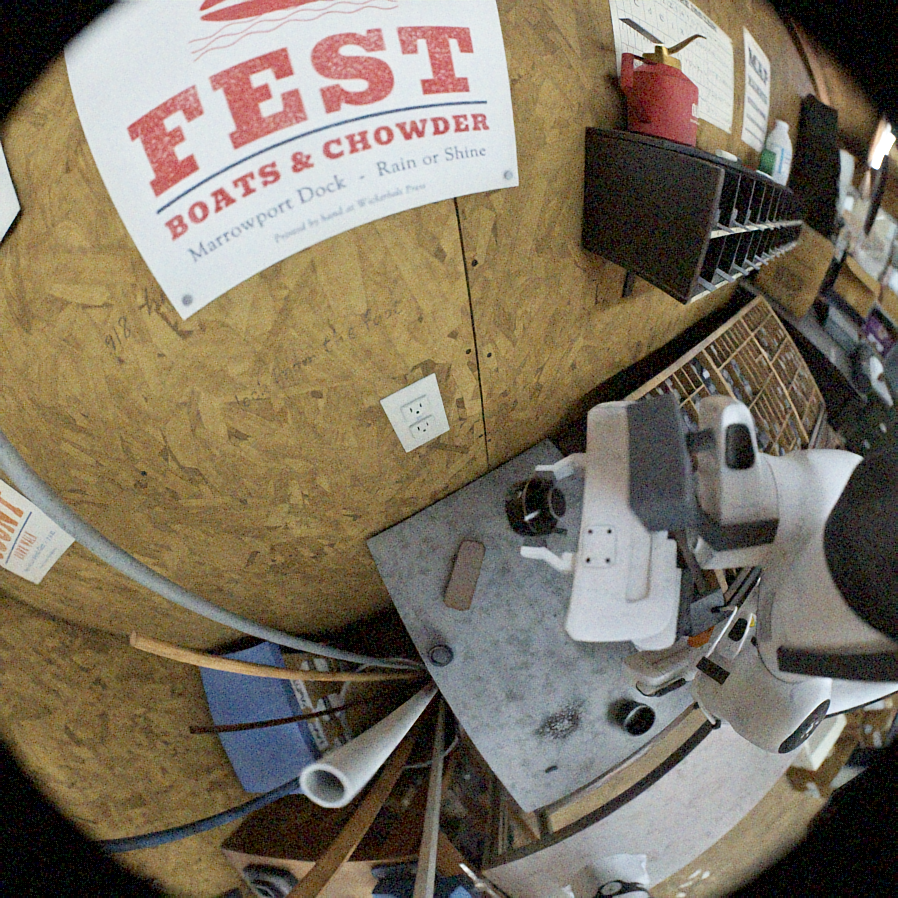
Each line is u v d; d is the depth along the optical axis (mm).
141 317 146
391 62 102
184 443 238
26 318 66
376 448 396
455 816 525
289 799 416
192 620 490
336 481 403
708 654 213
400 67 108
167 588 171
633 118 160
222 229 144
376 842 381
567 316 390
